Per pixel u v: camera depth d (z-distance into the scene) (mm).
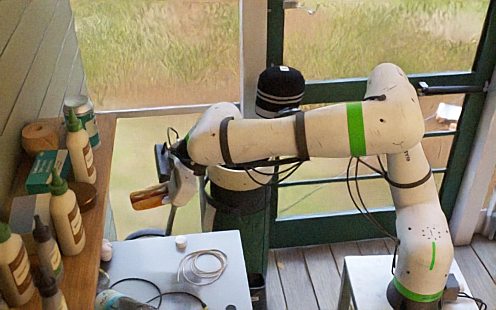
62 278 931
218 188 1917
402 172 1445
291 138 1211
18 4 1286
